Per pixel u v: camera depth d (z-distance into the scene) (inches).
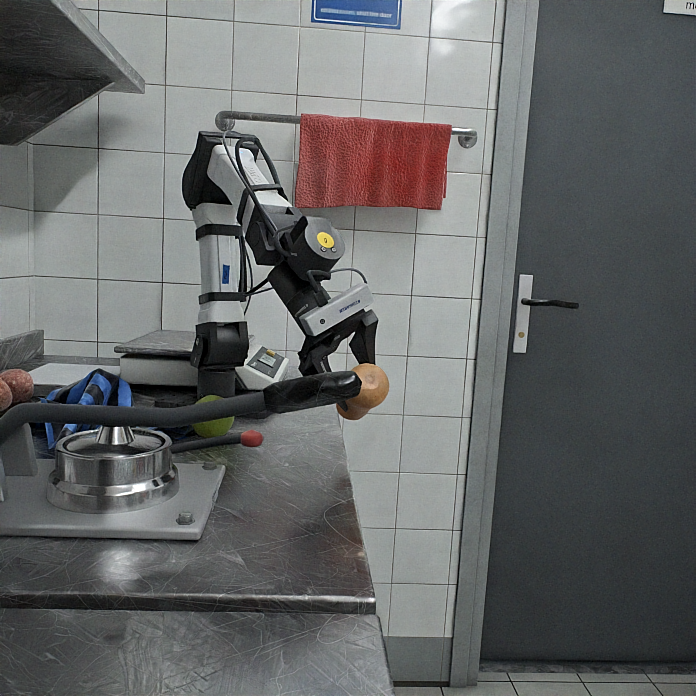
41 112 51.96
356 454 64.91
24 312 58.72
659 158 66.52
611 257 67.65
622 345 69.07
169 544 23.19
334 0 58.71
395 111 60.49
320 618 19.00
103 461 24.40
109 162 59.49
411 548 66.70
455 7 59.54
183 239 60.88
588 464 70.72
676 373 69.90
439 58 60.08
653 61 65.11
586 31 64.28
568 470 70.67
